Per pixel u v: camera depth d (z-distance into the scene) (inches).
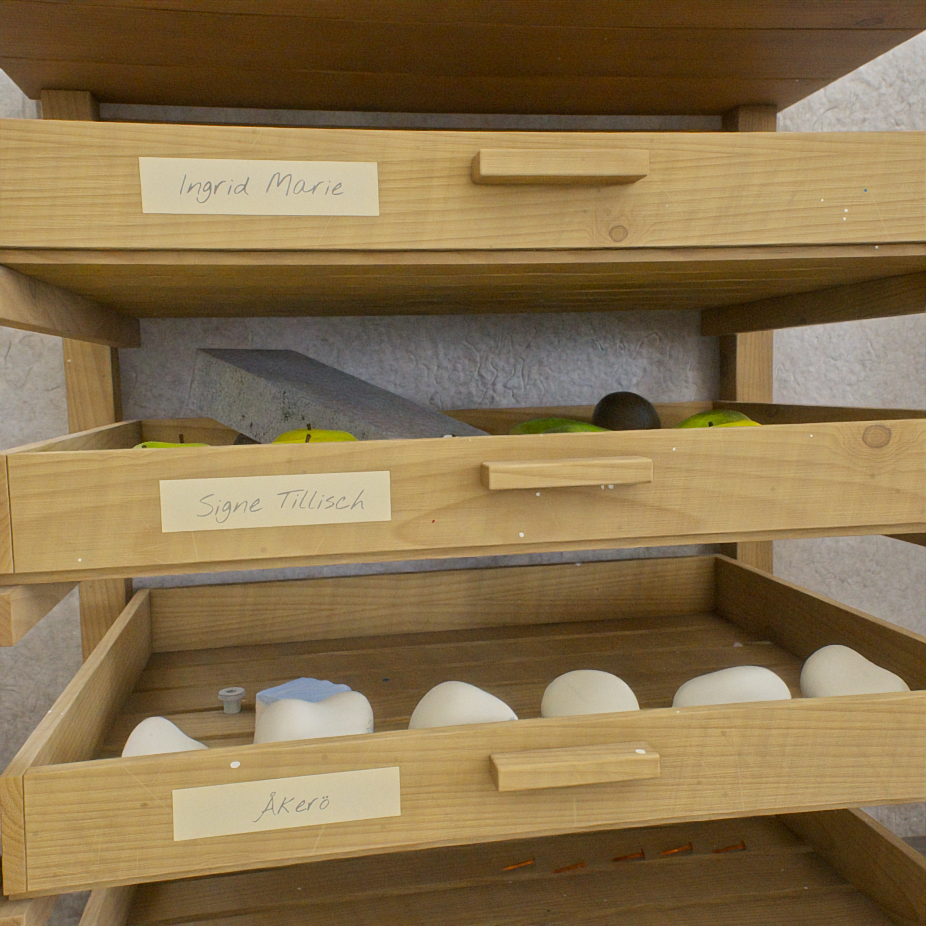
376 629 42.83
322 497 22.95
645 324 45.36
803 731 25.27
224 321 42.32
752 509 24.72
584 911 33.99
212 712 33.72
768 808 25.29
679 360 45.77
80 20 31.67
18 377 41.22
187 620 41.50
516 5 30.86
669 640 40.89
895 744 25.70
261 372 34.09
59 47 34.14
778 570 47.45
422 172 22.87
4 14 31.22
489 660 38.71
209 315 39.86
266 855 23.29
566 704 27.08
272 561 23.25
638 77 38.65
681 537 24.86
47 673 42.39
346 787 23.46
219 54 34.84
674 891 35.11
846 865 35.70
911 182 24.83
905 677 31.61
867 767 25.63
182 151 21.99
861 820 34.57
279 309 37.23
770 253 24.77
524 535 23.83
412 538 23.38
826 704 25.31
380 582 42.68
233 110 41.70
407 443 23.17
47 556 22.10
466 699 25.47
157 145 21.90
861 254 25.16
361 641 41.99
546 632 42.58
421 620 43.12
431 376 43.96
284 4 30.40
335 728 25.54
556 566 43.92
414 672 37.39
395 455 23.15
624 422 39.39
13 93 40.34
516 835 24.63
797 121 45.71
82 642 40.64
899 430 25.17
